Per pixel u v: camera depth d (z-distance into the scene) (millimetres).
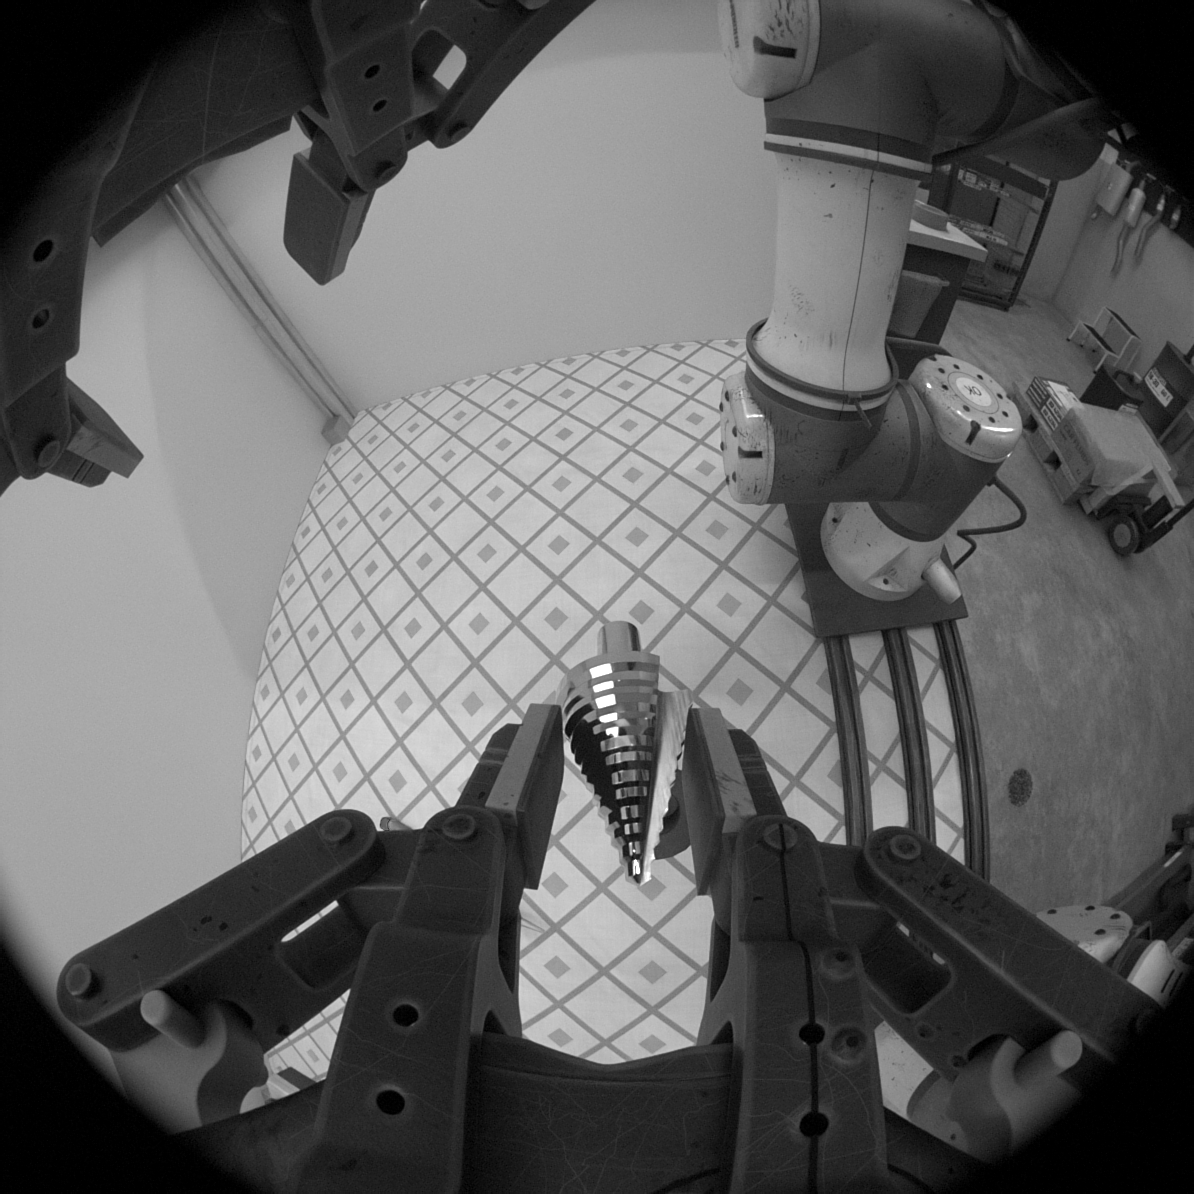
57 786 134
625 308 536
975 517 1195
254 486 477
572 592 436
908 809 283
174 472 334
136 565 283
